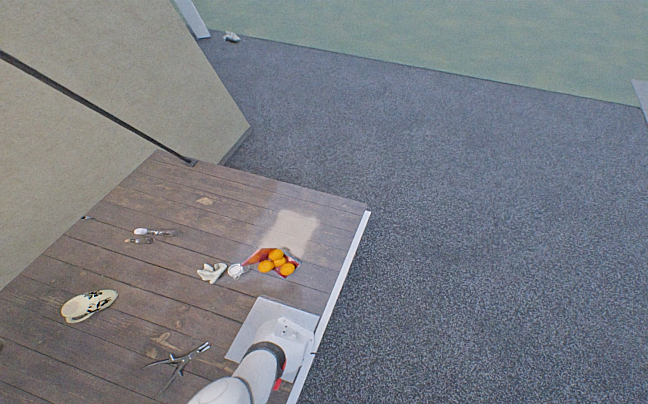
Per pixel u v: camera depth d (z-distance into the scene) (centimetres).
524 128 198.3
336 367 110.4
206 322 58.3
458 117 203.0
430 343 116.5
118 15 73.0
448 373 110.5
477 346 116.4
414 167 173.3
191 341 56.2
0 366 52.7
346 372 109.6
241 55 242.4
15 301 59.5
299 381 53.1
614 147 189.9
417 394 106.2
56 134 71.6
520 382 109.5
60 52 64.5
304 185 162.4
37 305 59.2
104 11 69.4
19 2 54.4
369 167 172.1
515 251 142.3
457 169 173.5
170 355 53.7
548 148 187.2
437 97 216.3
